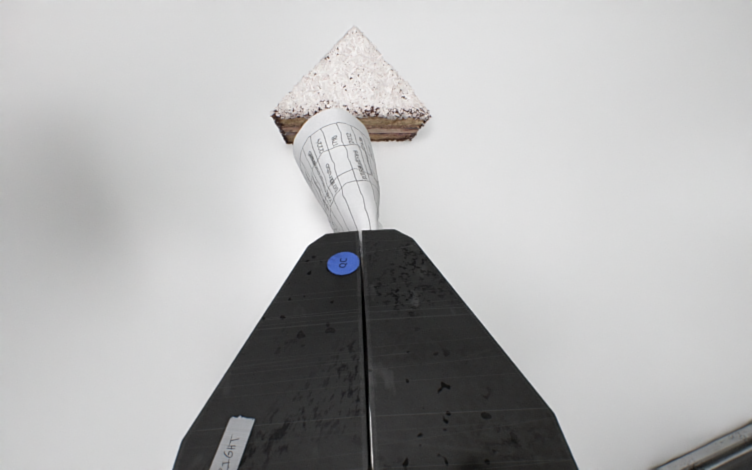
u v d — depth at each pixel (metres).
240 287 0.261
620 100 0.298
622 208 0.297
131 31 0.254
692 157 0.305
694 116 0.306
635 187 0.299
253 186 0.263
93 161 0.250
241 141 0.262
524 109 0.288
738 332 0.309
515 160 0.287
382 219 0.274
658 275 0.301
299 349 0.079
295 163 0.267
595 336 0.294
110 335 0.251
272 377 0.074
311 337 0.081
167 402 0.255
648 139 0.300
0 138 0.244
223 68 0.261
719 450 0.294
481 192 0.283
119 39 0.253
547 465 0.060
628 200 0.298
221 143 0.261
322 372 0.074
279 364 0.076
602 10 0.296
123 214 0.253
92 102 0.251
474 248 0.282
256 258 0.263
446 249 0.280
